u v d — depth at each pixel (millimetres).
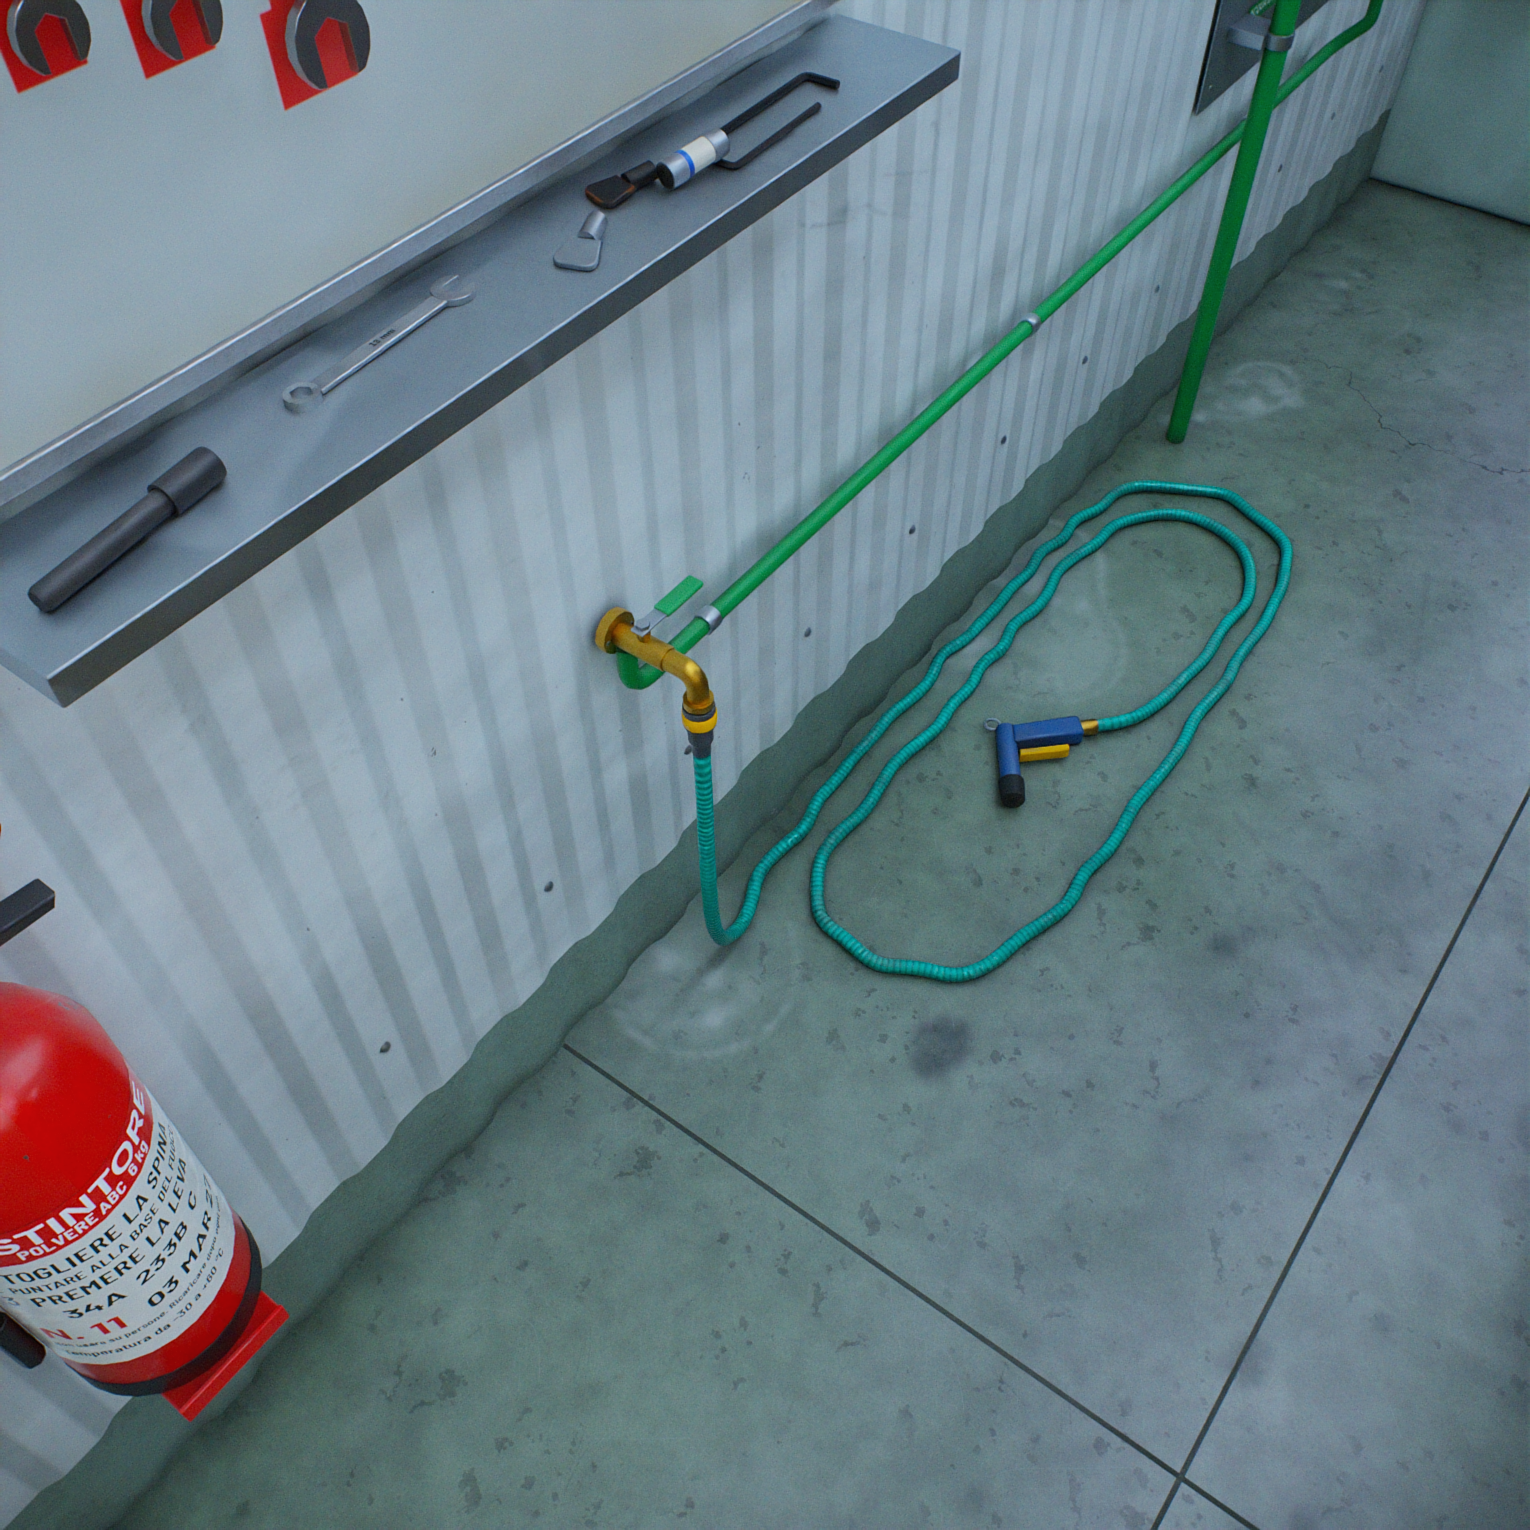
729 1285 1601
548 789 1489
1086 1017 1818
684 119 1141
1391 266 2950
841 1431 1501
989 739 2122
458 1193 1674
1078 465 2426
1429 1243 1625
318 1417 1514
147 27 737
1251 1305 1582
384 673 1187
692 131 1128
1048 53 1637
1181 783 2064
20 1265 895
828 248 1453
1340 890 1941
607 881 1688
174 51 749
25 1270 901
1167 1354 1548
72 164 753
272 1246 1447
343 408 896
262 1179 1375
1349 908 1922
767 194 1080
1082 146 1851
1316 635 2257
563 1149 1708
